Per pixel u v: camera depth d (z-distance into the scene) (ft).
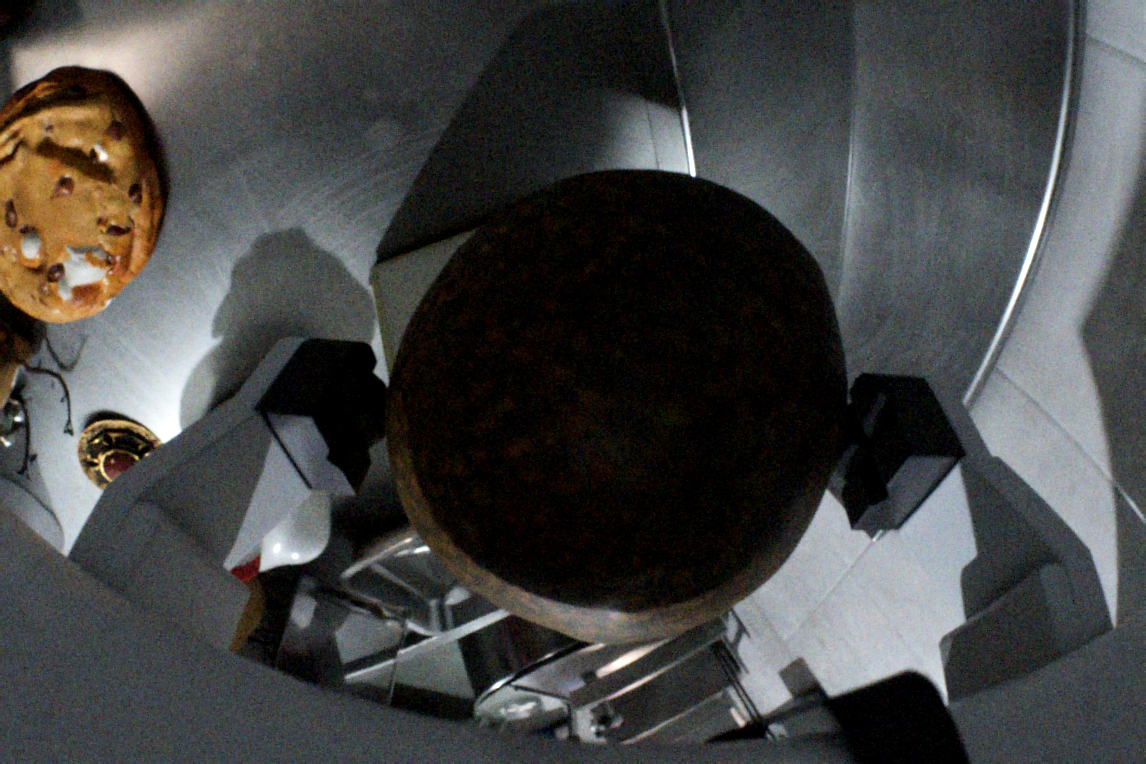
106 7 0.243
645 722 3.754
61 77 0.243
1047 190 0.386
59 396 0.474
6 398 0.352
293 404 0.173
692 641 2.251
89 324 0.456
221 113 0.411
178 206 0.448
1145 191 0.240
